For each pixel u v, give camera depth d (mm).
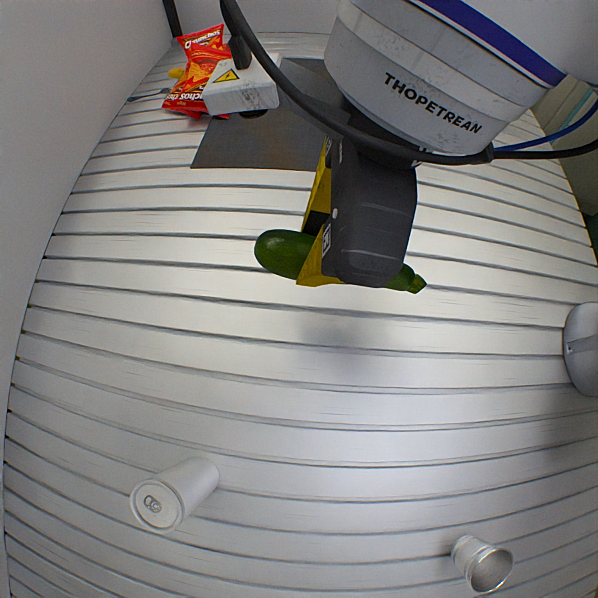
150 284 460
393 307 450
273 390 409
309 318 444
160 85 669
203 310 447
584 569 256
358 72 90
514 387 414
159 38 686
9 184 354
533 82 62
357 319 443
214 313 445
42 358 412
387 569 311
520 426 380
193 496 256
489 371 414
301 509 350
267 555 323
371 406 401
